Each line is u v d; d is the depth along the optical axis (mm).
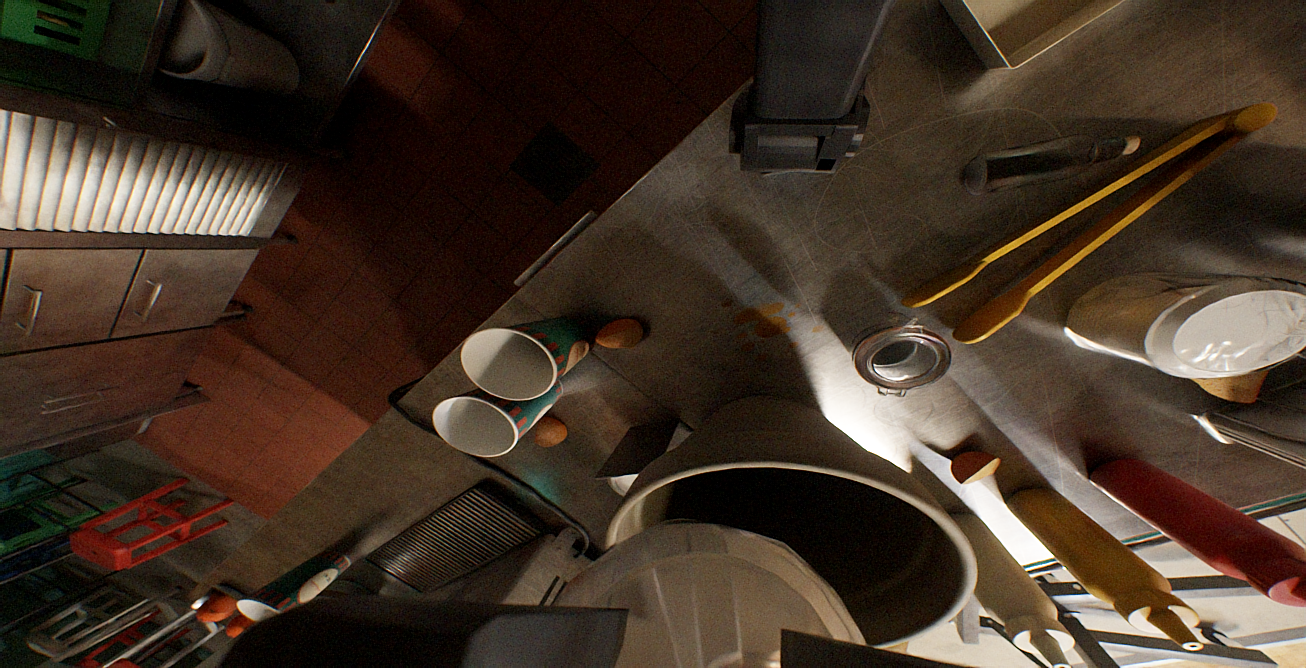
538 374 409
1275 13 258
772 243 374
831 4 142
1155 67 279
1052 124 302
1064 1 272
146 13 766
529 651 58
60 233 962
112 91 848
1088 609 1616
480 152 1250
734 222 372
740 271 391
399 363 1688
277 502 2315
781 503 436
